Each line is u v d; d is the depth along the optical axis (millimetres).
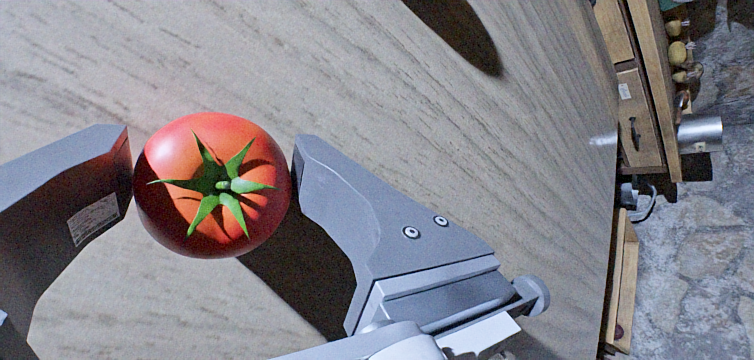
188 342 120
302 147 109
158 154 86
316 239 162
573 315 414
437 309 62
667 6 895
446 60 242
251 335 137
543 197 351
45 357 91
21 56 91
